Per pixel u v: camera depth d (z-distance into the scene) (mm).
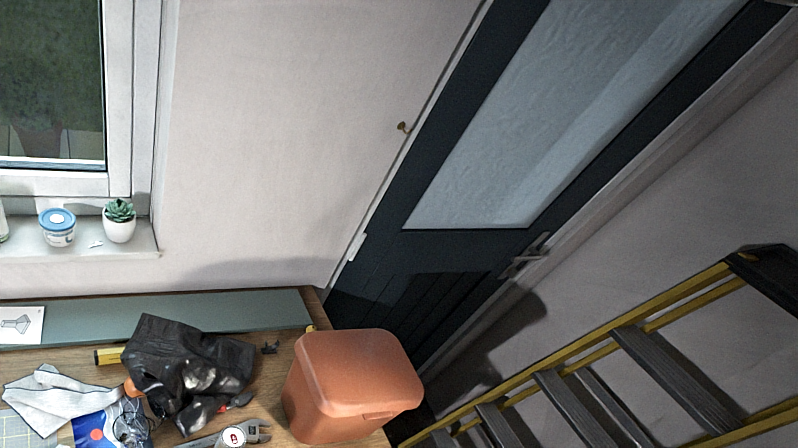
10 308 1098
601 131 1203
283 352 1209
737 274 1145
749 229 1220
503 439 1685
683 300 1348
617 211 1466
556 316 1684
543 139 1174
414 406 923
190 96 832
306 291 1375
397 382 925
